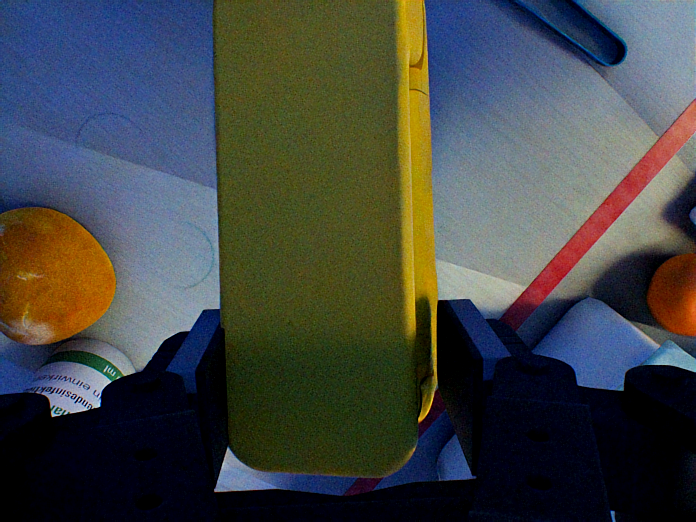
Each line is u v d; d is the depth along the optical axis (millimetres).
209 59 437
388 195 116
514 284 500
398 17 116
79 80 437
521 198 478
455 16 435
